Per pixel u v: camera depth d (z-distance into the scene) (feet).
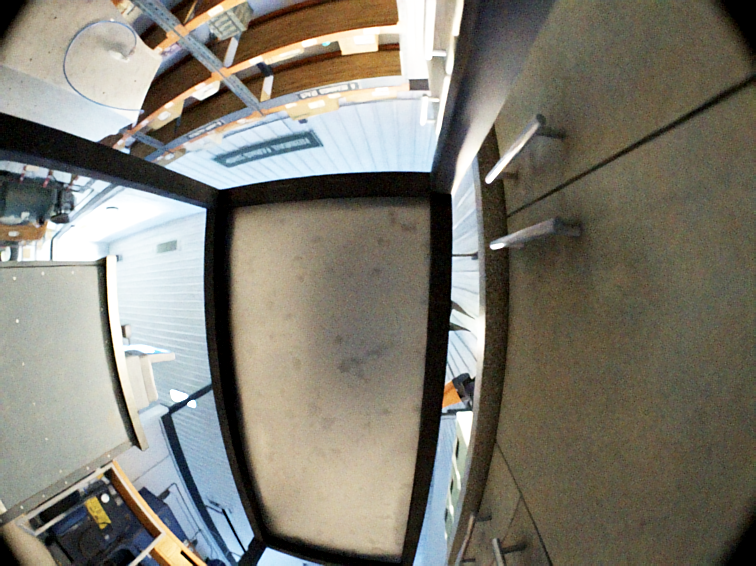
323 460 1.391
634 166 0.316
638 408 0.308
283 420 1.409
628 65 0.218
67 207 5.400
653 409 0.261
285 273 1.349
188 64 3.811
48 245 11.471
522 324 1.025
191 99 5.590
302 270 1.334
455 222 11.864
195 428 20.402
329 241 1.306
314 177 1.191
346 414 1.348
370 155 12.092
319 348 1.345
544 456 0.684
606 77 0.304
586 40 0.306
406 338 1.280
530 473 0.755
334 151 11.529
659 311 0.285
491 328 1.232
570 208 0.615
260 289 1.376
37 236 5.318
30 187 2.851
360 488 1.371
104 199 10.000
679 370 0.211
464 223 9.937
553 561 0.389
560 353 0.694
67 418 1.027
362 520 1.391
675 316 0.238
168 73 3.913
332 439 1.371
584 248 0.564
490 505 1.097
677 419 0.187
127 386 1.997
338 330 1.325
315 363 1.354
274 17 3.446
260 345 1.397
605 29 0.223
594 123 0.413
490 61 0.304
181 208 16.639
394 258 1.266
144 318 20.728
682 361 0.207
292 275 1.343
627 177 0.347
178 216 18.607
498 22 0.215
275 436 1.428
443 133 0.650
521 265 1.032
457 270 11.929
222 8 2.012
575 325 0.616
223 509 9.555
